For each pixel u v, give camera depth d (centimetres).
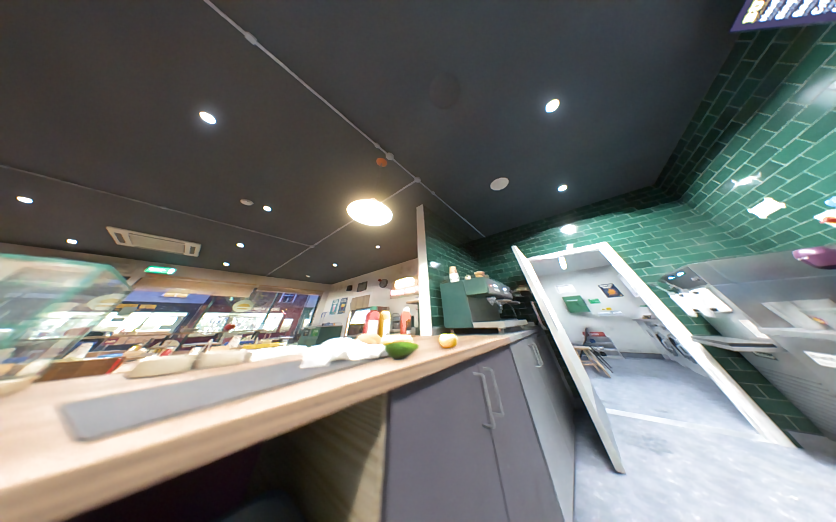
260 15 87.0
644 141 159.1
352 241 324.0
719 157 138.7
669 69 112.6
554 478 70.6
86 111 121.0
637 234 199.6
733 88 112.6
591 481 91.9
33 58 97.2
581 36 97.8
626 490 86.4
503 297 162.2
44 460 14.4
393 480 30.4
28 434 18.4
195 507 43.0
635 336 357.9
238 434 19.9
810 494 81.0
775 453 104.6
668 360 316.0
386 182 192.6
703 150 146.1
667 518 74.0
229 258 376.1
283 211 232.9
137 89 111.3
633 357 346.8
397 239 323.8
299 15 87.4
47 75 103.7
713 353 138.7
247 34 91.0
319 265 442.3
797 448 107.5
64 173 165.9
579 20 92.5
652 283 163.0
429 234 204.6
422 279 164.8
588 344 297.4
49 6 82.2
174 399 25.5
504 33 95.6
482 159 170.0
